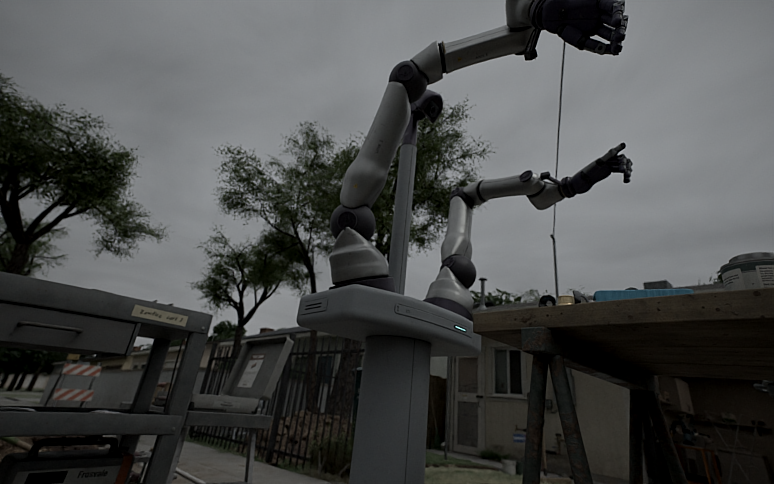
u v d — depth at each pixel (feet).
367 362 3.282
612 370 2.724
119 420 4.352
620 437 22.292
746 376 2.819
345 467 11.756
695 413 36.147
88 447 13.444
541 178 4.099
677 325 1.908
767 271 1.973
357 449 3.061
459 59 3.219
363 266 3.041
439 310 3.237
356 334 3.361
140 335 5.688
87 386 36.621
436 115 4.316
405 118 3.258
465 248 4.316
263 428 6.642
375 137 3.213
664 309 1.911
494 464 23.448
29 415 3.942
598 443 22.891
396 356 3.173
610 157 3.838
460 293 3.787
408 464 2.944
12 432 3.860
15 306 4.029
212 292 46.642
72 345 4.235
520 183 4.277
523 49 3.203
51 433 4.014
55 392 27.889
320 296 3.134
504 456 25.747
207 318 5.112
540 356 2.299
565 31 2.736
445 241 4.379
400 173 4.108
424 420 3.145
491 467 22.179
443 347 3.509
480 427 27.954
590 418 23.500
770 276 1.963
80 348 4.270
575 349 2.415
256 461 14.333
